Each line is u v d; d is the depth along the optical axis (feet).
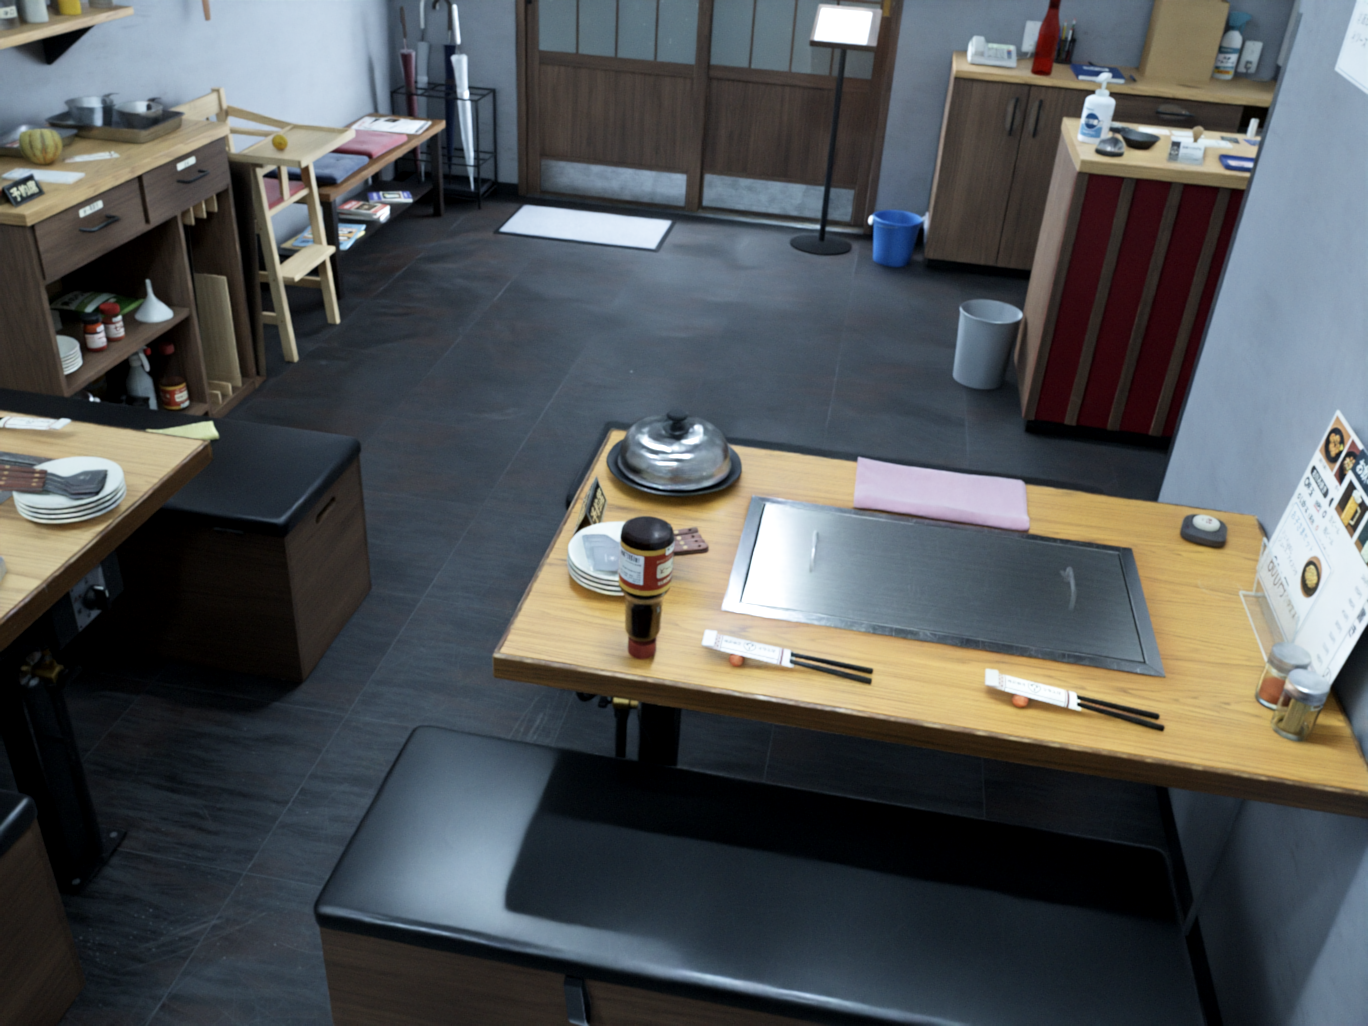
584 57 18.127
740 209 19.014
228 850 7.367
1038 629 5.880
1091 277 11.978
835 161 18.425
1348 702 5.522
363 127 16.977
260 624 8.528
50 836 7.020
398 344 14.010
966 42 16.987
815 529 6.563
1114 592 6.201
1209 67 16.049
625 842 5.741
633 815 5.896
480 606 9.687
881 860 5.739
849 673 5.463
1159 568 6.453
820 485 7.016
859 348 14.711
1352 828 5.305
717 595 5.995
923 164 17.920
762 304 15.790
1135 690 5.536
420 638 9.283
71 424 7.120
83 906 6.946
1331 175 6.651
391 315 14.742
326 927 5.361
